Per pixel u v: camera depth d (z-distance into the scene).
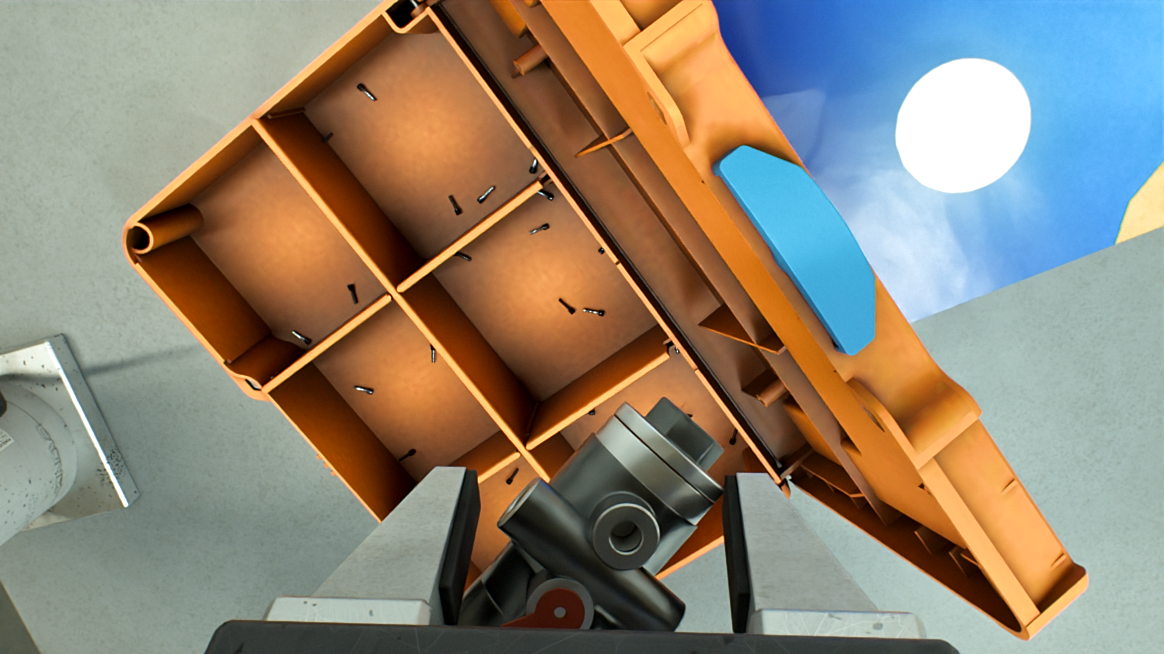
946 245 0.506
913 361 0.293
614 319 0.528
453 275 0.525
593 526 0.137
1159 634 0.577
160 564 0.607
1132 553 0.560
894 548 0.401
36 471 0.528
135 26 0.496
